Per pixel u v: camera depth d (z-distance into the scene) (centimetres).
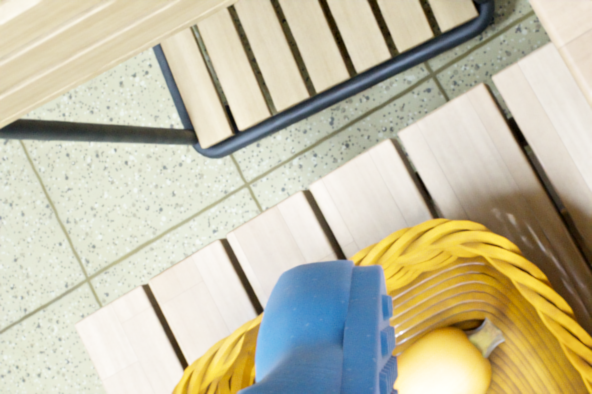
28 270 158.5
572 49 40.7
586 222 71.8
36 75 79.4
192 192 148.6
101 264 154.1
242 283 81.1
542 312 63.7
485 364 70.6
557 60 72.1
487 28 133.5
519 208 73.3
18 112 86.2
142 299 83.9
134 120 151.5
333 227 78.1
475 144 74.3
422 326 75.4
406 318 75.8
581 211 71.9
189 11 78.2
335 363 9.9
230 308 81.2
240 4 133.3
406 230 66.6
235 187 146.3
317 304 11.1
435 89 136.0
